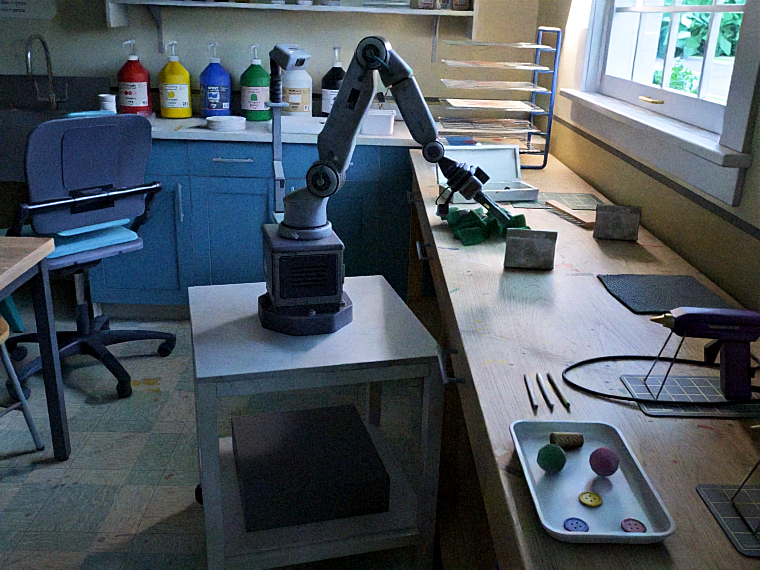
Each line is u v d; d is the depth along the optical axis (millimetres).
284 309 1715
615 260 1789
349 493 1823
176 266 3385
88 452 2469
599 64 2701
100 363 3082
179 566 1981
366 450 1952
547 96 3327
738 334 1100
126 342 3282
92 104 3656
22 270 2017
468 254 1795
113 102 3193
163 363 3101
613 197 2402
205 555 2024
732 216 1618
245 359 1607
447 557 1756
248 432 2015
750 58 1524
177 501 2241
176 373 3021
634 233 1941
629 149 2221
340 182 1685
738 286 1584
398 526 1823
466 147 2386
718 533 841
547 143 2799
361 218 3322
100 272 3381
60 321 3473
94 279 3392
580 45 2761
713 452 1000
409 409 2809
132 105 3466
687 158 1816
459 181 1628
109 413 2708
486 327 1377
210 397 1545
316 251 1684
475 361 1239
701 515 871
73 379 2943
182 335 3371
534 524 845
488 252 1816
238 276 3407
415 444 2582
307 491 1788
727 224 1639
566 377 1195
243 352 1639
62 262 2655
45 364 2290
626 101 2449
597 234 1957
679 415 1088
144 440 2548
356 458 1915
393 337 1742
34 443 2509
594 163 2612
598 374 1209
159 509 2202
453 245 1861
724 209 1655
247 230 3333
